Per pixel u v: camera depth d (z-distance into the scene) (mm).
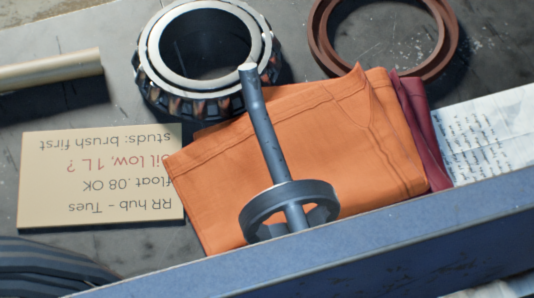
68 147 915
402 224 410
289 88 925
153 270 858
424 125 904
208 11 959
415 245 408
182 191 887
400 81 913
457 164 901
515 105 930
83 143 917
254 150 888
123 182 896
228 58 963
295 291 410
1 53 972
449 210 413
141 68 928
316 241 407
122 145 915
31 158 910
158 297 397
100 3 1969
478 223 411
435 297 457
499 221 414
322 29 966
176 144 914
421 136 890
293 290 409
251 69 459
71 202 888
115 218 879
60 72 936
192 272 402
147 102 940
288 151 882
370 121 886
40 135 922
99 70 942
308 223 443
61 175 901
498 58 957
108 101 942
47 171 903
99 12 993
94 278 454
